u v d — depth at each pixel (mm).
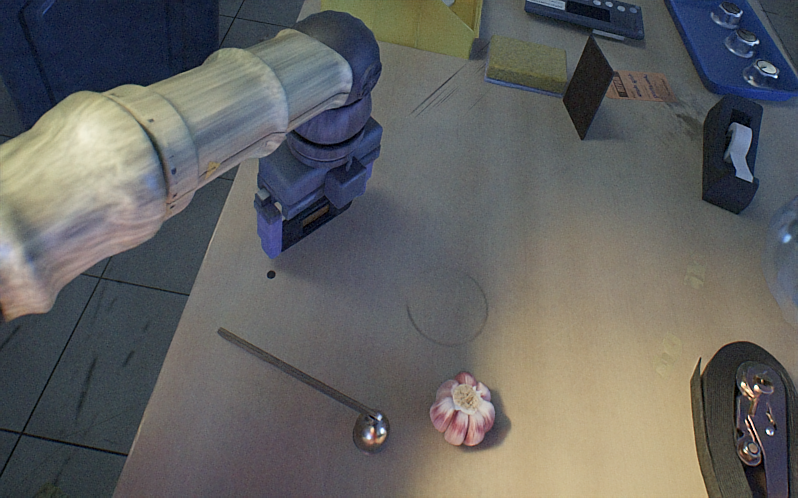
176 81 336
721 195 723
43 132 271
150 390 1227
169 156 290
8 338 1258
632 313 615
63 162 261
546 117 820
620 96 872
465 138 771
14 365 1220
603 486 489
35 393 1187
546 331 589
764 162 809
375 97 804
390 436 498
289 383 519
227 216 637
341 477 470
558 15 958
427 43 882
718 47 994
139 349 1286
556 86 840
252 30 2146
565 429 520
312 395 515
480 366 554
